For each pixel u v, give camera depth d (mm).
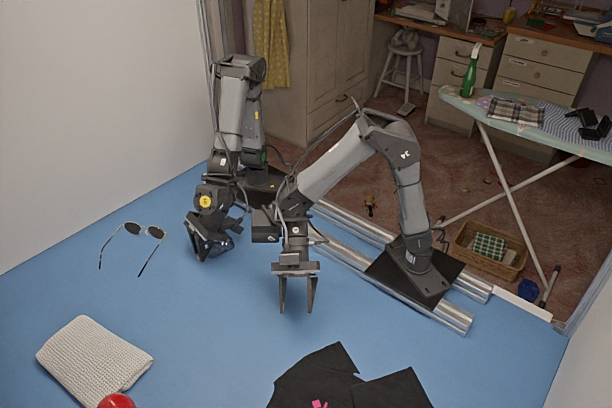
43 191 1148
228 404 899
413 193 942
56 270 1163
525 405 907
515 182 3026
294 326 1043
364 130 841
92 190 1259
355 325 1048
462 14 3040
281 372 954
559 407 704
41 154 1106
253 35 2967
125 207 1361
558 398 759
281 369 959
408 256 1087
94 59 1115
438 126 3591
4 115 1005
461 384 940
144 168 1371
